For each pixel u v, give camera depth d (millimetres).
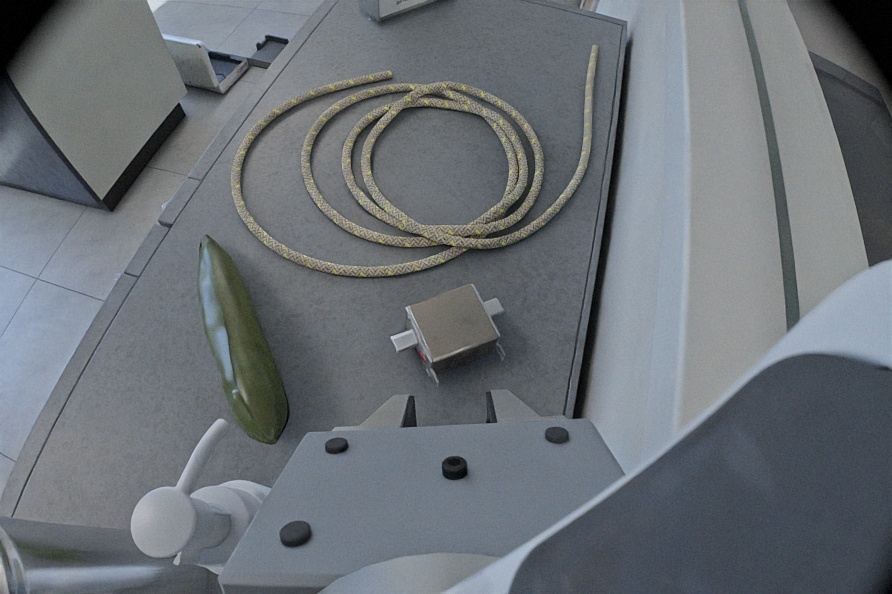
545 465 103
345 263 340
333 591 70
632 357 247
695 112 243
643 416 210
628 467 210
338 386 301
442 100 410
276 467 277
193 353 305
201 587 233
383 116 397
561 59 461
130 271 332
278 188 367
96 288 1480
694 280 194
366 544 82
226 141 391
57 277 1490
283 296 326
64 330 1409
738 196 218
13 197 1635
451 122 409
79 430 277
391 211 347
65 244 1549
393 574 67
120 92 1448
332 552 80
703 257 200
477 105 410
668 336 196
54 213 1606
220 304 282
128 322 311
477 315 295
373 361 309
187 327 312
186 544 125
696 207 212
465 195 374
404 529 85
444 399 301
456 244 337
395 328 320
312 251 343
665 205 243
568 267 350
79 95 1287
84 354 302
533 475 100
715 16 295
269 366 271
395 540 83
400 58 446
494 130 404
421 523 87
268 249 342
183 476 133
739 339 184
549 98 431
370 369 307
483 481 99
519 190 364
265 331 314
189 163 1729
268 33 2110
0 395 1301
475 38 467
